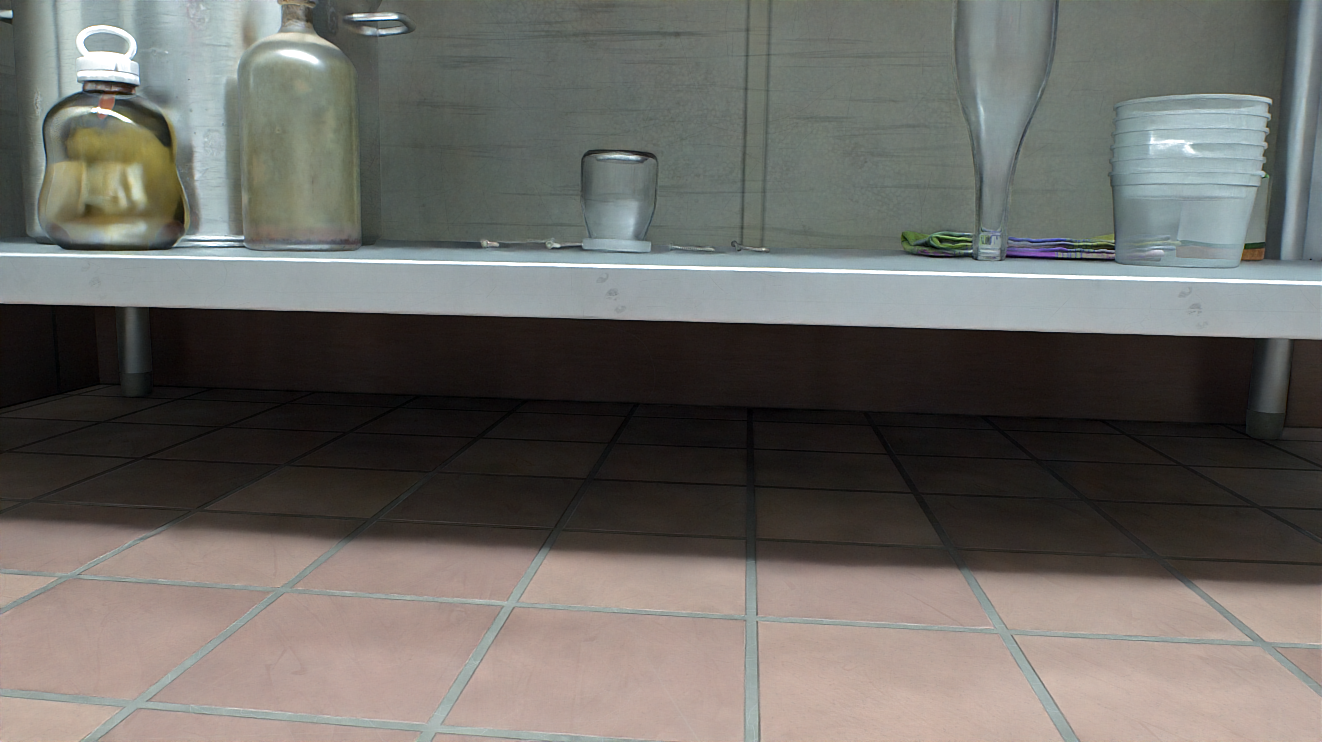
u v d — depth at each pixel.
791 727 0.464
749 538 0.747
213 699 0.479
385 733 0.451
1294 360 1.205
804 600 0.624
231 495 0.836
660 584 0.648
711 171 1.247
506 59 1.252
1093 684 0.511
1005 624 0.590
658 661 0.532
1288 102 1.088
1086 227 1.209
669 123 1.243
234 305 0.617
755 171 1.241
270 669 0.513
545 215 1.278
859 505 0.842
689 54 1.228
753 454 1.026
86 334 1.347
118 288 0.624
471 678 0.508
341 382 1.340
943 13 1.189
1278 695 0.500
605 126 1.252
